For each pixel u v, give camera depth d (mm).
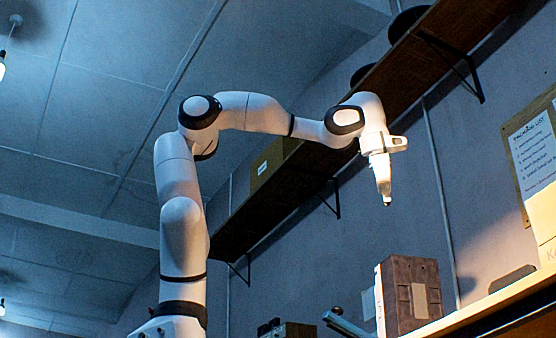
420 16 2409
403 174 2741
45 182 5031
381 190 1602
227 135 4466
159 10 3353
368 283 2783
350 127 1556
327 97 3663
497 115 2220
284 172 3260
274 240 3871
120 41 3565
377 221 2847
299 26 3493
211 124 1526
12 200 5223
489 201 2161
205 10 3368
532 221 1166
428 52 2430
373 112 1572
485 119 2284
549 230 1117
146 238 5743
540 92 2012
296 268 3496
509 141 2111
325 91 3708
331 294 3064
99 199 5298
